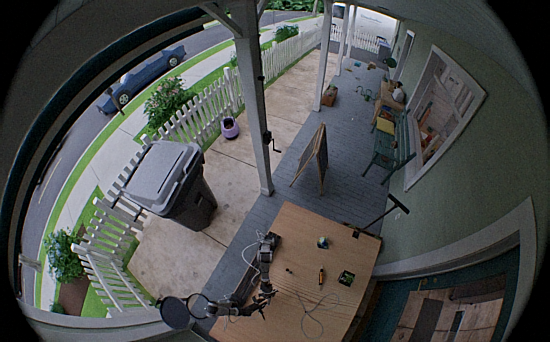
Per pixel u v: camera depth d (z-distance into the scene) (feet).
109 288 3.909
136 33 1.218
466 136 2.667
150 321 3.984
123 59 1.258
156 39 1.499
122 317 2.999
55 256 3.867
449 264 2.288
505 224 0.892
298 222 5.009
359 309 5.594
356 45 20.871
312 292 3.992
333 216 7.840
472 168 2.310
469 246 1.758
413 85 7.658
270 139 5.265
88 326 1.423
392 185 8.036
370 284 6.103
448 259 2.273
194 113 8.439
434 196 3.928
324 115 11.424
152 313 4.662
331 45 20.939
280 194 8.537
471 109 2.274
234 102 11.117
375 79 14.927
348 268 4.237
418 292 3.095
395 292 4.391
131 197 4.718
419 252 3.650
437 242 3.021
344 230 4.800
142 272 6.552
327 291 3.971
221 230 7.725
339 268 4.263
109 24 0.606
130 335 2.253
